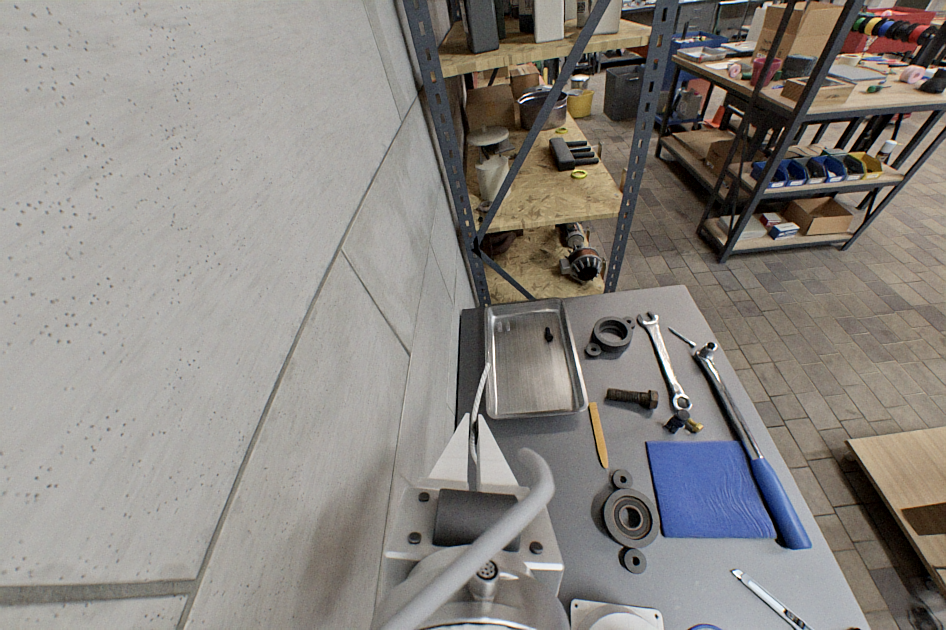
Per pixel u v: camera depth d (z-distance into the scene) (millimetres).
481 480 187
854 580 896
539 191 969
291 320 208
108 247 107
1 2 78
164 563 111
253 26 188
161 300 125
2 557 71
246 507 154
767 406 1312
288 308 206
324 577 202
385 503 307
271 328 189
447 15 1268
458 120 1261
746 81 1704
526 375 672
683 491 480
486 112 1336
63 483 87
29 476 79
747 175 1614
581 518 487
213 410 144
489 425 615
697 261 1945
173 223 133
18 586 73
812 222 1710
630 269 1991
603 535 467
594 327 690
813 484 1094
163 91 130
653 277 1916
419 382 456
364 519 264
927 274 1590
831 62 1048
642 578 423
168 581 112
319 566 200
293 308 211
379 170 389
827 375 1346
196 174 146
